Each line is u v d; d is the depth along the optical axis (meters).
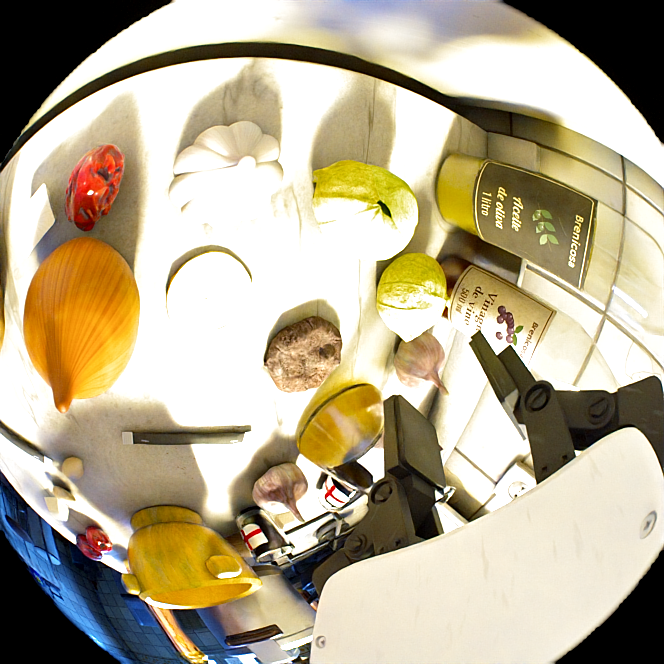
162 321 0.142
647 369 0.134
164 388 0.161
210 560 0.154
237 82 0.088
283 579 0.377
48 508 0.095
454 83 0.134
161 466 0.186
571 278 0.143
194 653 0.107
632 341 0.153
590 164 0.129
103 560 0.176
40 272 0.053
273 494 0.238
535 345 0.182
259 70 0.088
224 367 0.183
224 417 0.203
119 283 0.083
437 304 0.193
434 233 0.235
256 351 0.193
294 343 0.192
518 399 0.074
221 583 0.147
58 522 0.114
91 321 0.071
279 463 0.272
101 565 1.026
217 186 0.095
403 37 0.072
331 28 0.068
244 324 0.177
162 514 0.194
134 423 0.156
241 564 0.186
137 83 0.050
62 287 0.058
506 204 0.156
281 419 0.241
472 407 0.358
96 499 0.150
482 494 0.387
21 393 0.078
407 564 0.052
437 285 0.190
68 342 0.063
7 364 0.064
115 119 0.059
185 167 0.087
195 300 0.147
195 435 0.188
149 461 0.177
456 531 0.053
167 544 0.154
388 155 0.167
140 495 0.183
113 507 0.167
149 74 0.050
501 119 0.192
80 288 0.065
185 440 0.182
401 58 0.108
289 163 0.137
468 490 0.413
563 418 0.054
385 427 0.110
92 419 0.131
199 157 0.085
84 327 0.068
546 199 0.128
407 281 0.192
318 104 0.121
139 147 0.082
